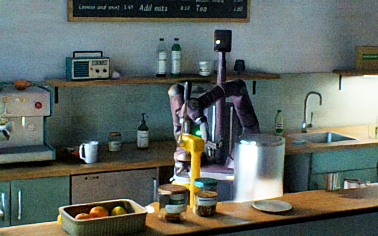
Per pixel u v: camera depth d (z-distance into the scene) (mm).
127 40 5091
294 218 3003
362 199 3293
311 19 5761
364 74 5785
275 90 5701
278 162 3529
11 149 4467
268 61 5640
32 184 4315
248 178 3524
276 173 3530
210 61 5412
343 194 3372
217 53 5428
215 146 3580
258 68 5609
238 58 5516
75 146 5029
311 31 5779
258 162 3496
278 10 5611
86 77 4804
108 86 5071
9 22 4707
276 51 5659
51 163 4520
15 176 4241
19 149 4471
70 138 5004
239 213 3037
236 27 5467
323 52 5862
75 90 4968
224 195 4347
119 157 4731
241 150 3533
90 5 4905
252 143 3489
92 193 4498
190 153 3372
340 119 6033
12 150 4438
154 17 5128
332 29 5868
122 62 5100
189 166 4081
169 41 5237
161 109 5282
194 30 5314
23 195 4301
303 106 5845
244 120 3969
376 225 3429
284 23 5653
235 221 2926
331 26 5859
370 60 5866
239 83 3833
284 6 5630
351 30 5955
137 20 5074
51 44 4853
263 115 5686
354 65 5930
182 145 3305
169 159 4704
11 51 4742
